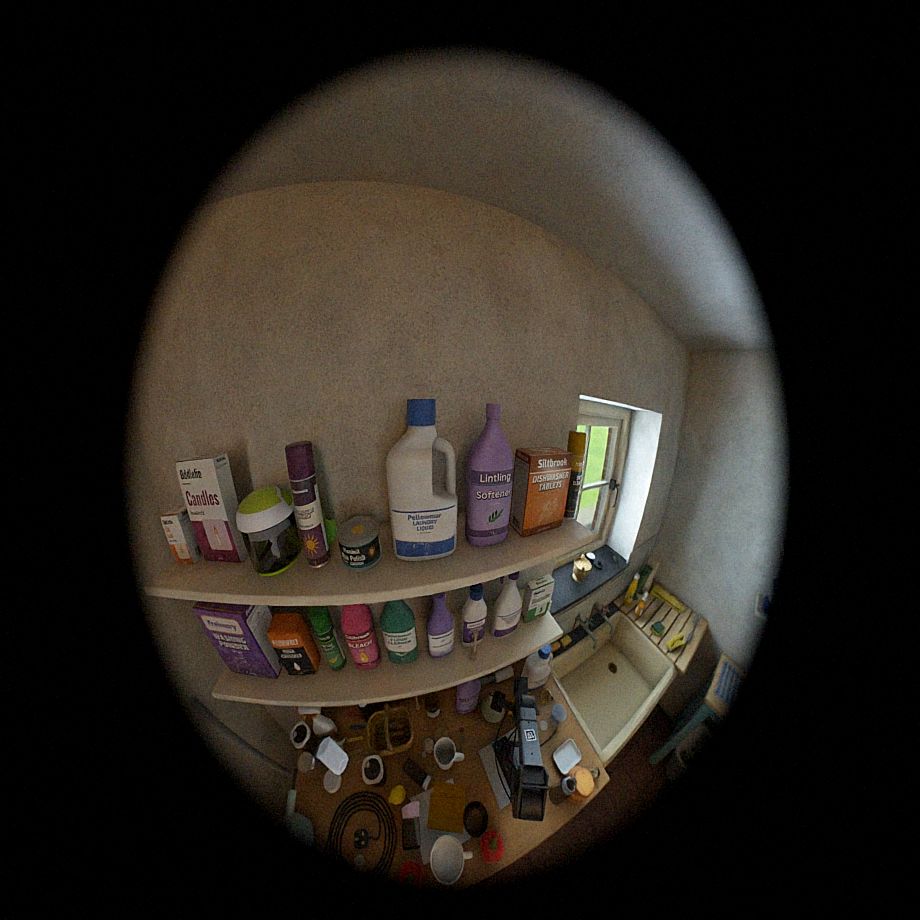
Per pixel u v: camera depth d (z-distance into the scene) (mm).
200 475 248
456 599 682
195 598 214
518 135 225
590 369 630
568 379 610
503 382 548
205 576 249
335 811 335
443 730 633
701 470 909
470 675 479
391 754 532
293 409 406
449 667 500
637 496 1071
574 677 957
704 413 865
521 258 474
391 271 400
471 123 213
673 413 936
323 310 376
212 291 262
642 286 565
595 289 563
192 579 230
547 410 611
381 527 511
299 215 293
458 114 199
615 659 982
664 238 324
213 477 259
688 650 686
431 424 370
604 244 448
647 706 563
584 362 615
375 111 179
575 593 967
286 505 336
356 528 397
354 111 171
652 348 732
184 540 243
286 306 344
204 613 270
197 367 288
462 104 182
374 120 194
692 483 975
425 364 479
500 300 490
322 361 405
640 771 668
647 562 1190
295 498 316
